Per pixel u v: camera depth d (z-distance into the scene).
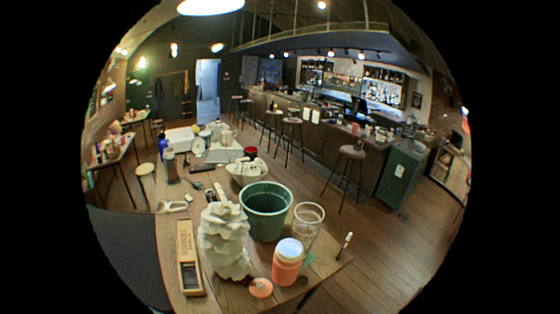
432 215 1.916
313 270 0.475
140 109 4.589
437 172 2.704
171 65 4.558
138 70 3.924
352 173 2.637
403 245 1.545
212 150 1.172
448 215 1.798
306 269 0.479
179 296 0.329
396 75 3.213
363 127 2.613
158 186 0.771
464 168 1.824
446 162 2.552
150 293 0.355
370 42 1.933
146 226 0.662
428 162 3.234
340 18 3.503
